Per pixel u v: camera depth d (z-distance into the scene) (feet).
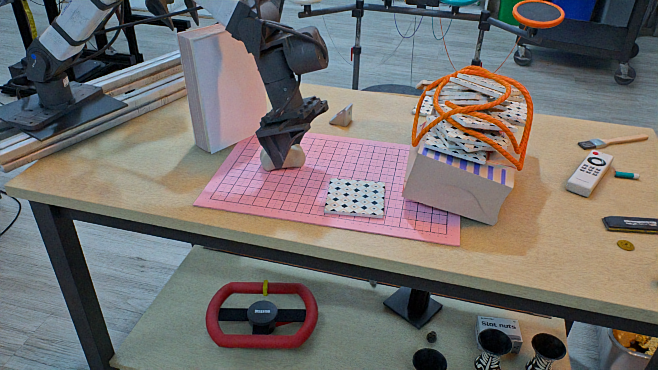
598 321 2.678
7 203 6.985
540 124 3.920
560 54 12.138
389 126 3.837
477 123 2.747
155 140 3.589
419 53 11.974
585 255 2.720
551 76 11.039
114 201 3.007
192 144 3.556
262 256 3.047
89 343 3.951
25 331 5.259
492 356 3.996
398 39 12.726
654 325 2.603
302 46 2.844
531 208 3.047
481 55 11.963
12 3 9.509
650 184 3.285
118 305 5.569
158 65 4.368
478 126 2.749
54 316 5.426
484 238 2.814
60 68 3.379
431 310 4.615
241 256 5.175
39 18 13.394
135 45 10.501
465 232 2.852
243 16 2.786
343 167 3.343
